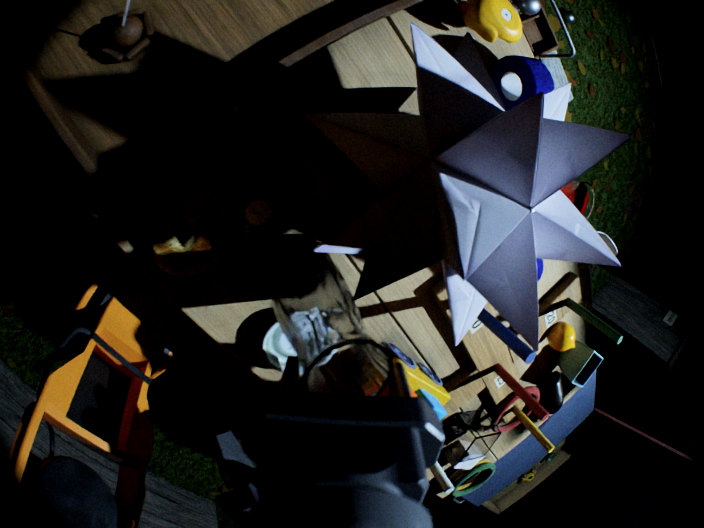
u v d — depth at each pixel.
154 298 0.530
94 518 0.213
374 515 0.109
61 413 0.259
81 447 1.120
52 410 0.251
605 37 1.189
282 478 0.142
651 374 1.583
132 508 0.271
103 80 0.239
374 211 0.247
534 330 0.236
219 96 0.293
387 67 0.347
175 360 1.231
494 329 0.430
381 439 0.170
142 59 0.246
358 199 0.407
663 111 1.586
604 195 1.658
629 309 1.765
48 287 0.936
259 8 0.262
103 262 0.497
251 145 0.342
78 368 0.312
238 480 0.299
